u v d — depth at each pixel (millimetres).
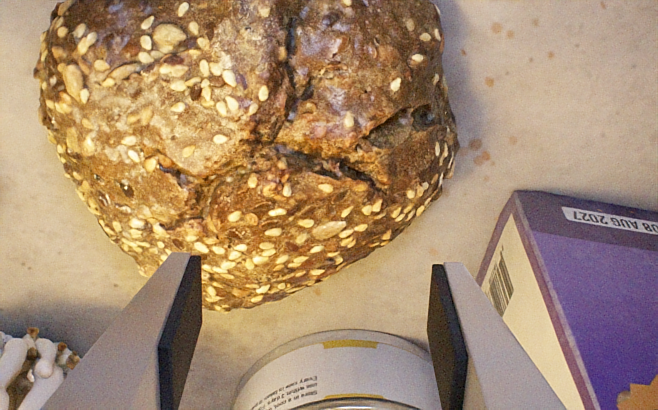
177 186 230
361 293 299
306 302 301
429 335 155
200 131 224
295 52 224
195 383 319
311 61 224
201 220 235
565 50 254
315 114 223
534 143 270
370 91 227
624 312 229
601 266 247
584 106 264
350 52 226
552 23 249
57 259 289
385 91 229
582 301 230
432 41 237
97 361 118
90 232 283
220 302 261
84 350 310
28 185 273
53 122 238
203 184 231
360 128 226
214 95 221
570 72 258
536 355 233
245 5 220
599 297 233
